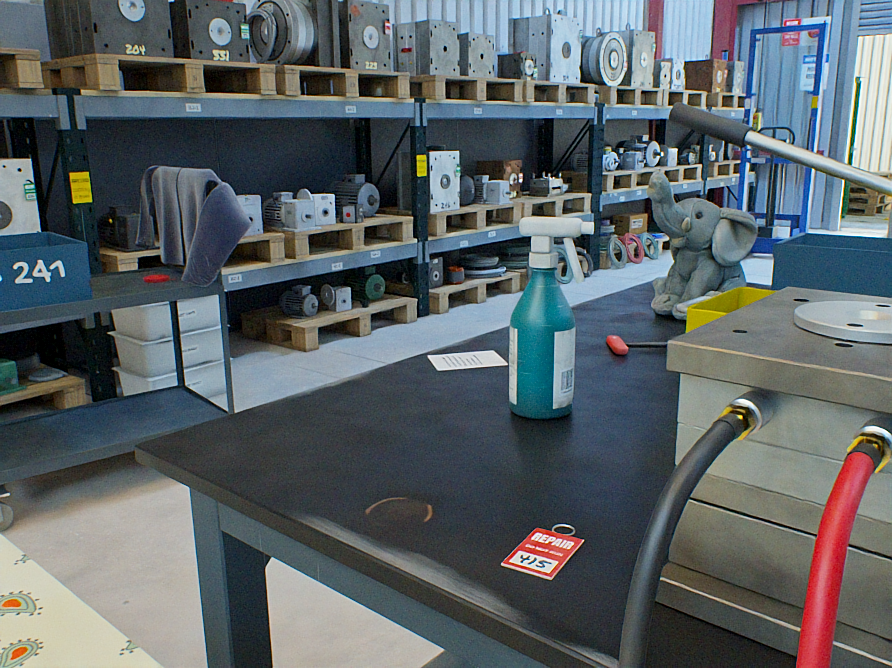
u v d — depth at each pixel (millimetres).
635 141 7533
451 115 5270
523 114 5866
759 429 520
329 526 722
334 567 774
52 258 2495
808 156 951
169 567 2321
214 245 2679
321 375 4125
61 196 4037
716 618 568
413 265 5284
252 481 817
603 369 1178
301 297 4719
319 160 5259
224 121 4678
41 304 2499
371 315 5394
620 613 586
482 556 667
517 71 5874
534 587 621
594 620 579
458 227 5731
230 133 4721
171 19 3961
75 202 3495
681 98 7755
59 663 755
